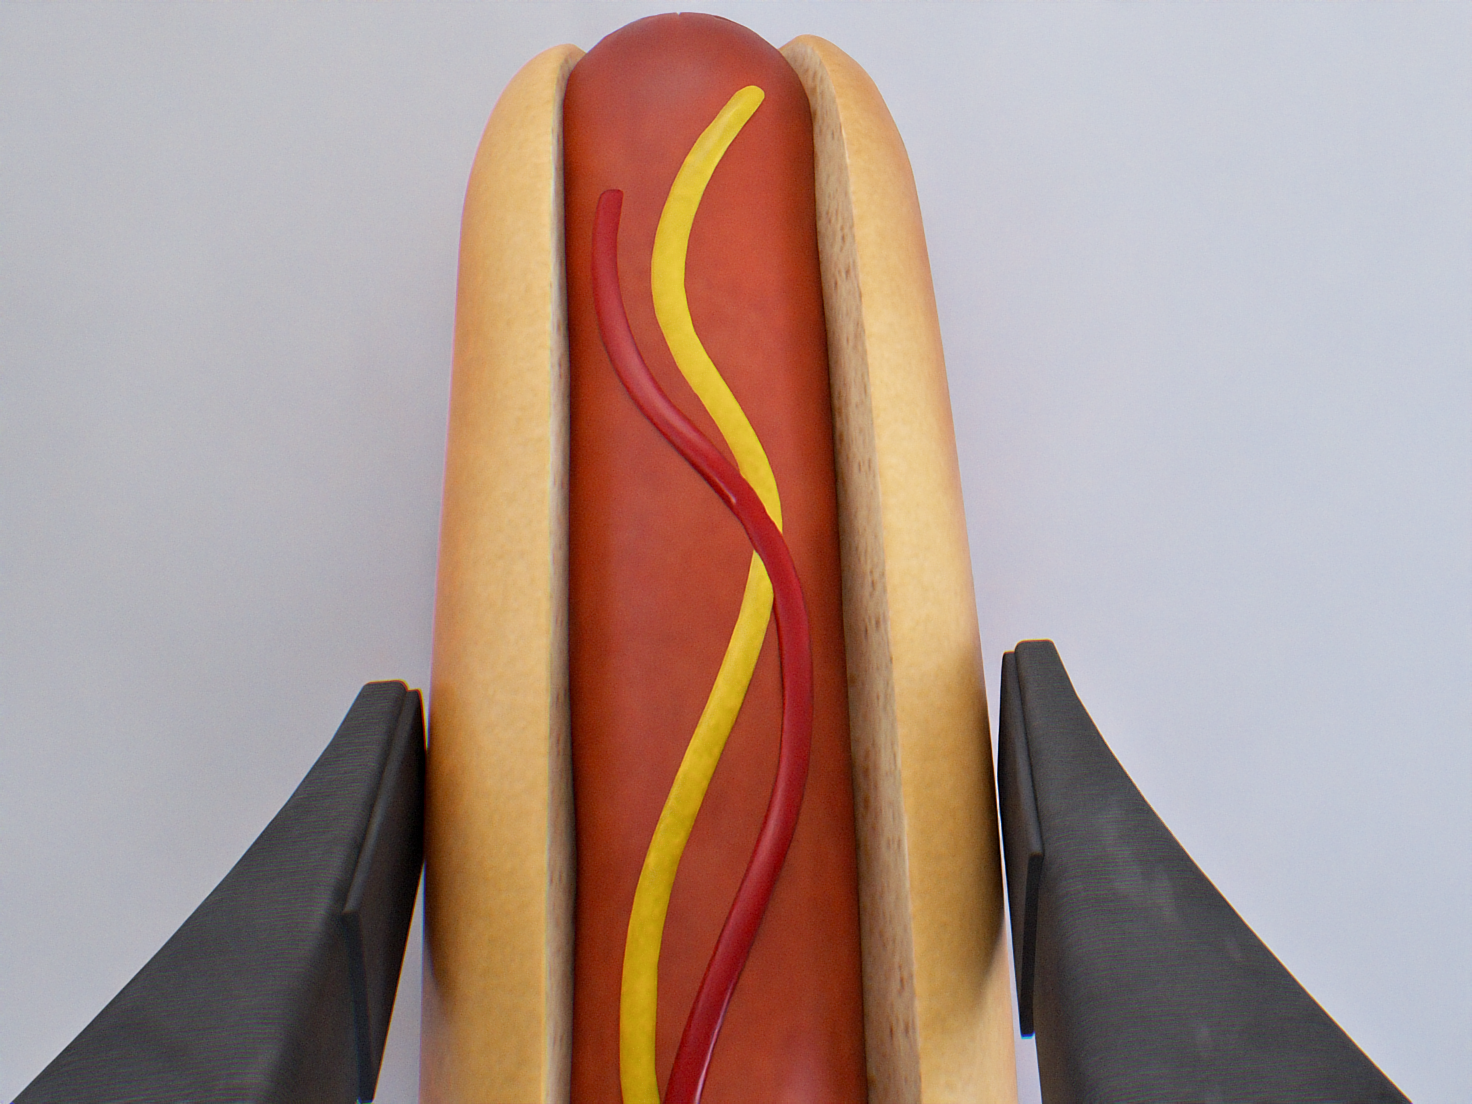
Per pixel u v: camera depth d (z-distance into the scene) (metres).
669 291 0.191
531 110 0.197
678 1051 0.174
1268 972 0.161
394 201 0.220
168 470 0.210
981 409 0.224
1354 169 0.240
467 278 0.196
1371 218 0.238
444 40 0.226
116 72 0.220
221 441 0.211
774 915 0.179
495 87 0.226
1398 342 0.234
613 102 0.197
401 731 0.183
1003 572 0.220
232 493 0.210
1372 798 0.220
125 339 0.212
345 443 0.213
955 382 0.225
